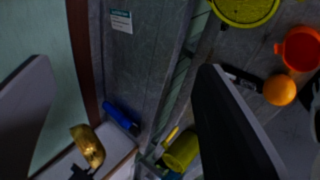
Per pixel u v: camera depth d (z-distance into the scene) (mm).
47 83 66
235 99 52
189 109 681
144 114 697
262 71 425
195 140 703
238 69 468
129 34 508
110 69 686
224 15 267
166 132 881
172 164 665
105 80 767
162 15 401
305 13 292
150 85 571
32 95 54
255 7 231
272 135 1408
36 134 56
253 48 411
